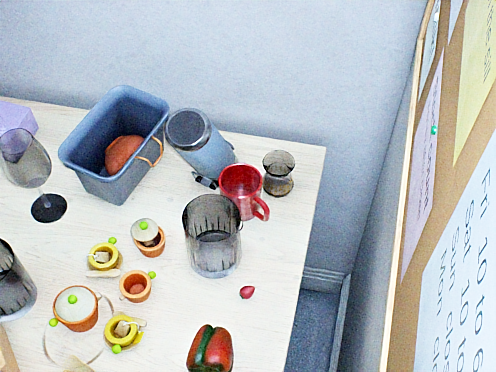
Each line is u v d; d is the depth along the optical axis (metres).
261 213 1.356
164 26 1.268
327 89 1.324
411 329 0.600
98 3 1.253
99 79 1.441
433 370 0.463
